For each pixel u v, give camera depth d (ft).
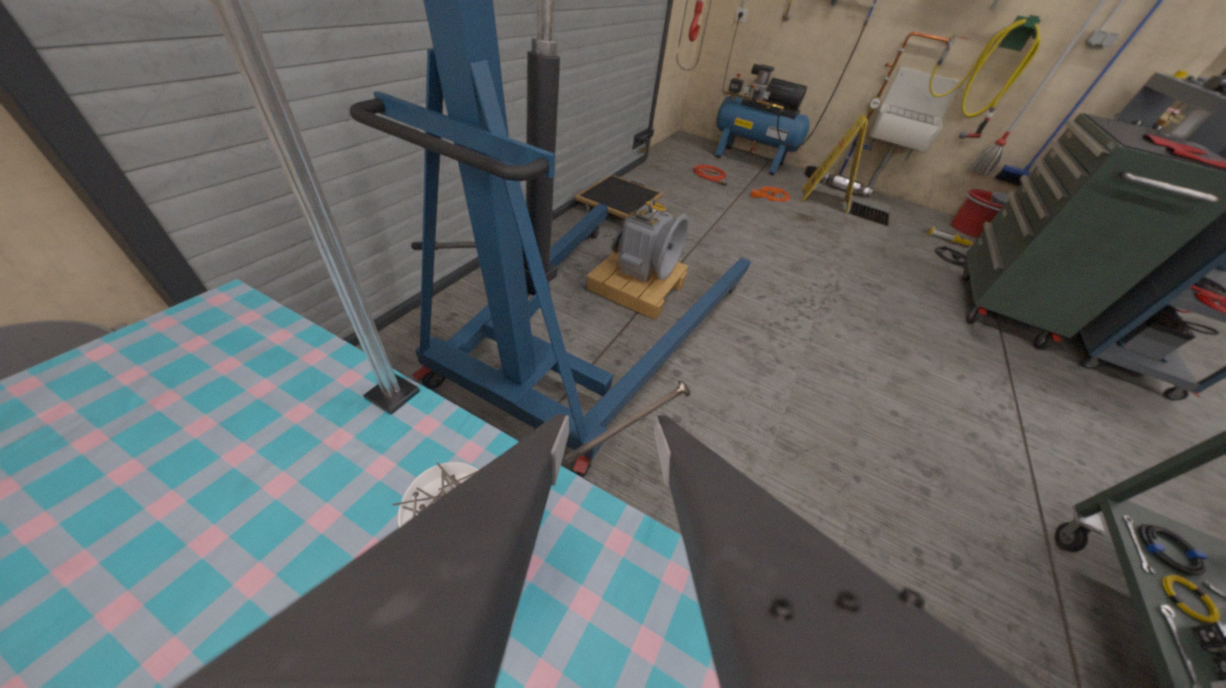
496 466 0.367
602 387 4.893
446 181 5.846
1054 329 7.190
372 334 1.939
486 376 4.699
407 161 5.185
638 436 5.150
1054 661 3.982
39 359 3.227
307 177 1.423
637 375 5.095
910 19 9.743
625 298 6.779
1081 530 4.650
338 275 1.660
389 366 2.106
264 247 4.194
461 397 5.215
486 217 3.097
